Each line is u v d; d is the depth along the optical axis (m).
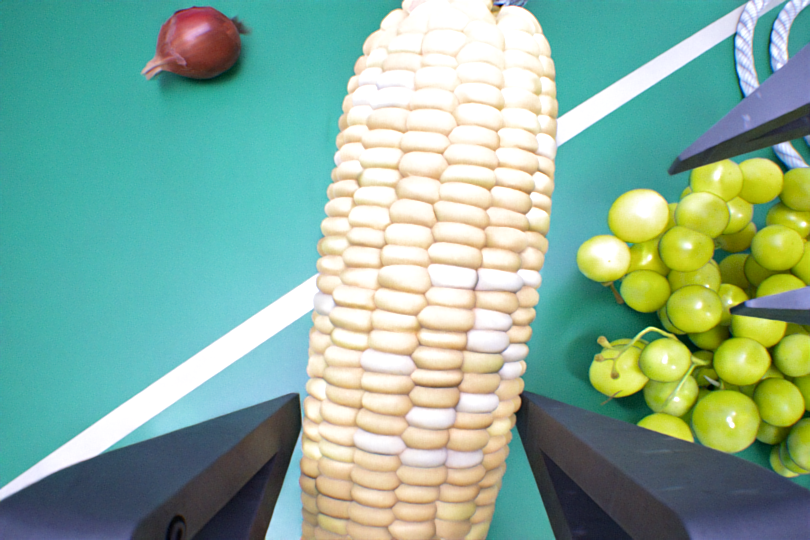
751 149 0.148
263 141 0.322
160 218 0.306
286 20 0.345
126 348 0.286
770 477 0.078
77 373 0.281
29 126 0.315
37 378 0.278
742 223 0.255
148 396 0.281
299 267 0.304
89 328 0.287
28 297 0.289
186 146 0.318
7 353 0.280
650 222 0.237
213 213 0.308
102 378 0.281
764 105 0.129
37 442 0.270
